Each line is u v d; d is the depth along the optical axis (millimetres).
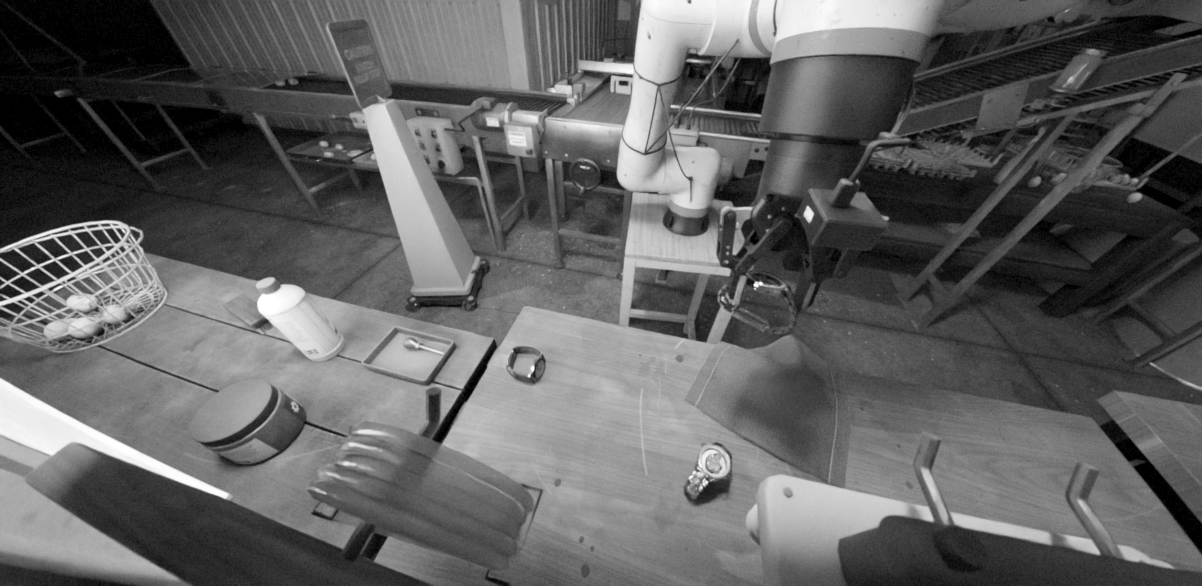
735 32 533
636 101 690
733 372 555
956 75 1357
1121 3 3978
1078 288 1819
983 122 1152
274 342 653
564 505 411
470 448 457
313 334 584
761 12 471
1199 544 467
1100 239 1865
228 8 2987
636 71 633
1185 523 489
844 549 162
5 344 600
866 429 502
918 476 166
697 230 1008
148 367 591
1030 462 467
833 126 222
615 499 419
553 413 503
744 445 478
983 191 1596
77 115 3182
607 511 408
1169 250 1675
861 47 198
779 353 590
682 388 545
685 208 965
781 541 171
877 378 574
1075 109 1063
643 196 1206
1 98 3379
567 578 357
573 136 1493
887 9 186
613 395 530
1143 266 1778
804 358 546
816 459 462
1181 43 886
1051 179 1608
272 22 2998
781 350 591
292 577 102
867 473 453
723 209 307
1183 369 1577
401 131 1268
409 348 646
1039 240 1953
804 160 248
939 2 189
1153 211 1475
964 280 1601
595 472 442
